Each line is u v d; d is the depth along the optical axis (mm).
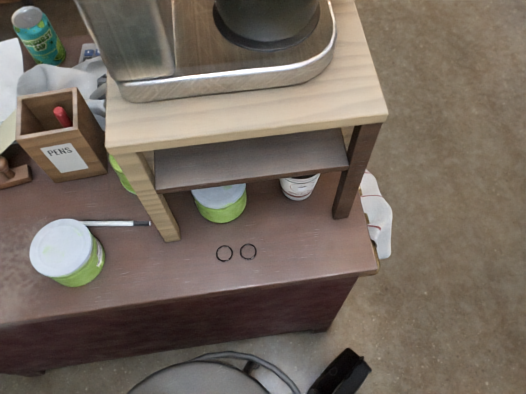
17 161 890
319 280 807
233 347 1428
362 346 1431
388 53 1963
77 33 2007
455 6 2089
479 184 1685
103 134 901
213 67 534
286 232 827
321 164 659
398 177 1696
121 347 1167
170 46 495
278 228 830
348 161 663
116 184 869
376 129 583
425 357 1417
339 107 554
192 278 789
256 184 870
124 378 1387
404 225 1611
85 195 858
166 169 655
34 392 1369
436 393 1372
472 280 1525
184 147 671
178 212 843
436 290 1510
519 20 2052
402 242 1583
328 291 955
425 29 2026
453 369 1402
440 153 1743
